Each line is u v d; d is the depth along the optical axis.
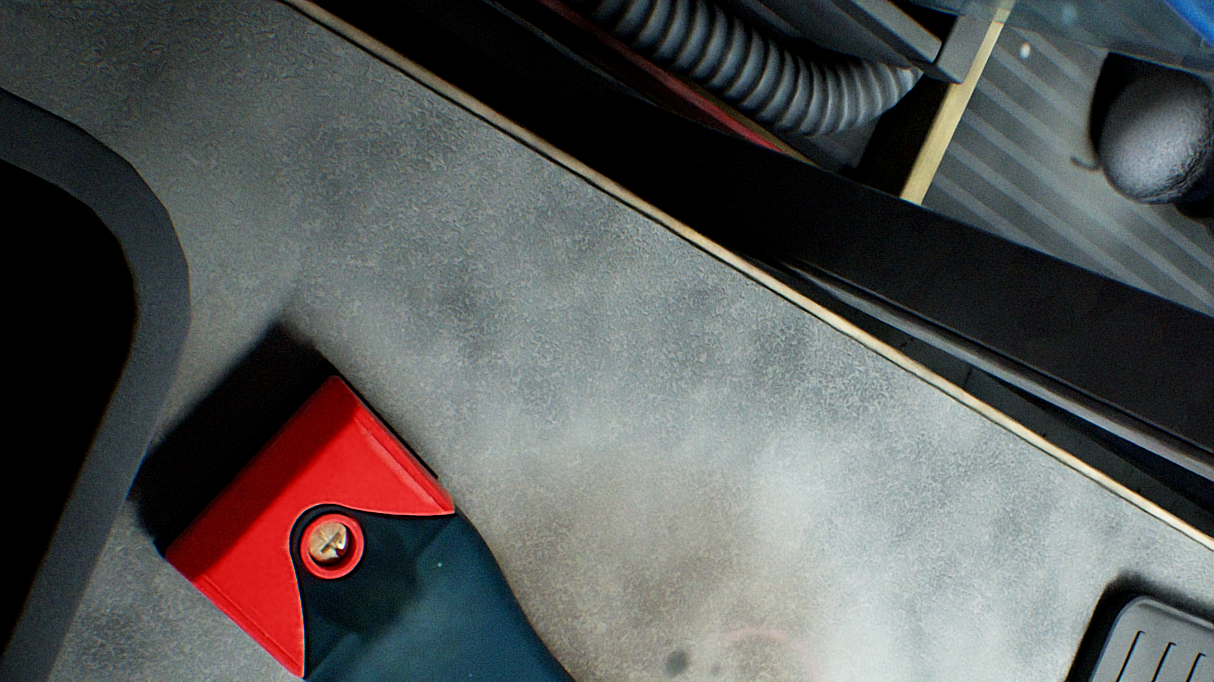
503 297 0.466
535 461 0.488
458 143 0.445
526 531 0.494
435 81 0.438
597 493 0.504
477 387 0.471
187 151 0.408
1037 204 0.755
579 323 0.482
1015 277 0.433
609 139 0.618
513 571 0.496
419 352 0.458
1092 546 0.630
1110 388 0.397
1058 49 0.733
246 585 0.423
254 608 0.425
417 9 0.583
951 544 0.590
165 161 0.406
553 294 0.474
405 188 0.441
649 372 0.500
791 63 0.635
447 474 0.474
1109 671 0.653
